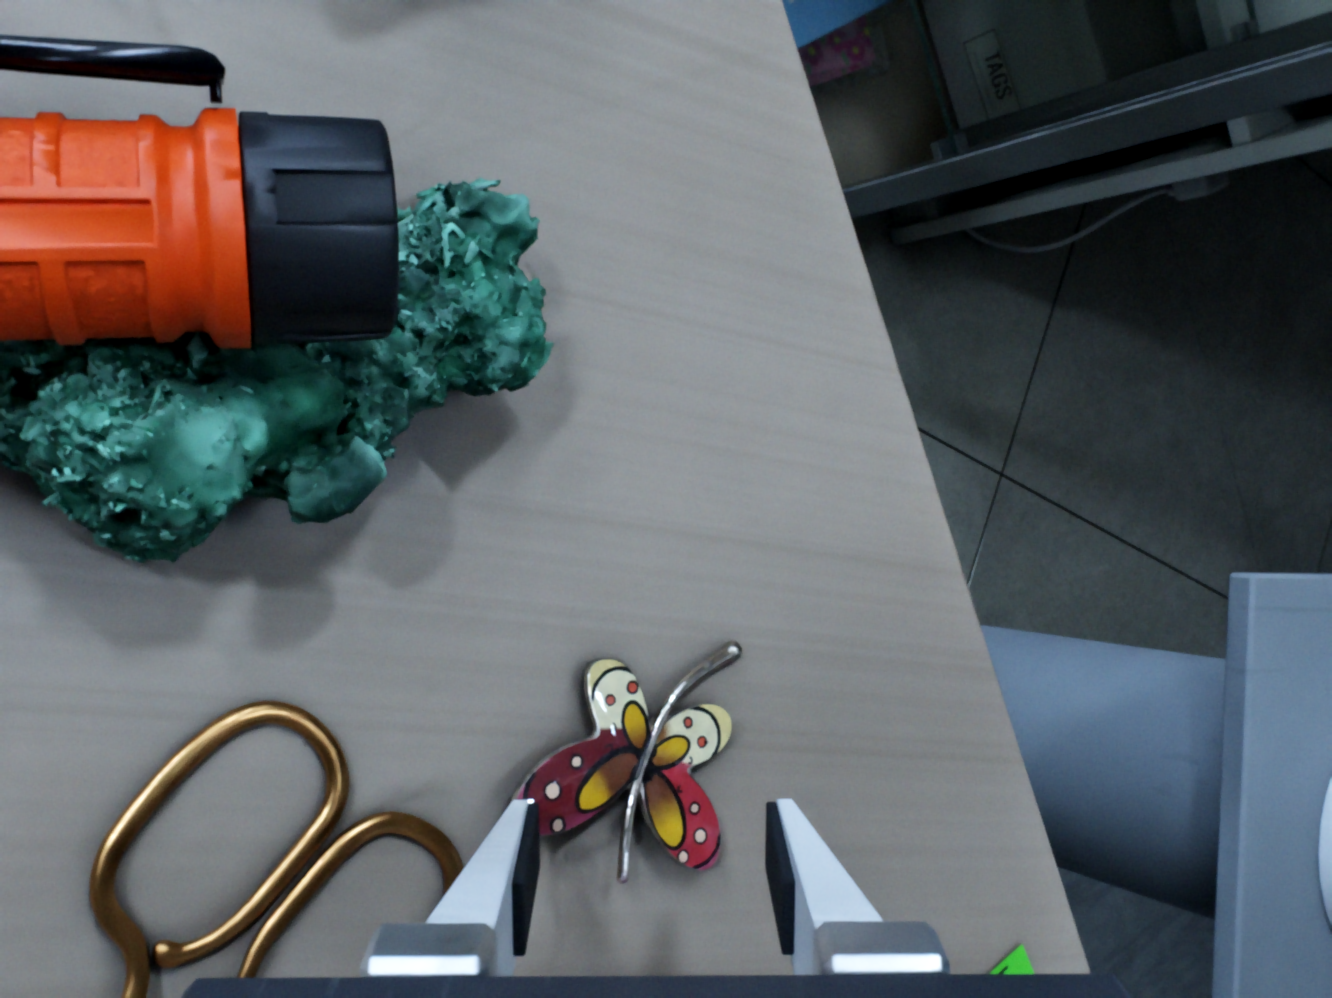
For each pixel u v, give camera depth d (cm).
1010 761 34.6
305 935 25.6
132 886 24.0
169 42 24.0
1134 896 147.4
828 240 31.3
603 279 28.4
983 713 34.1
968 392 152.9
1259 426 178.6
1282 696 52.8
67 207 17.9
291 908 25.0
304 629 25.4
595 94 28.2
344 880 25.9
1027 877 35.0
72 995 23.5
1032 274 157.5
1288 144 105.0
